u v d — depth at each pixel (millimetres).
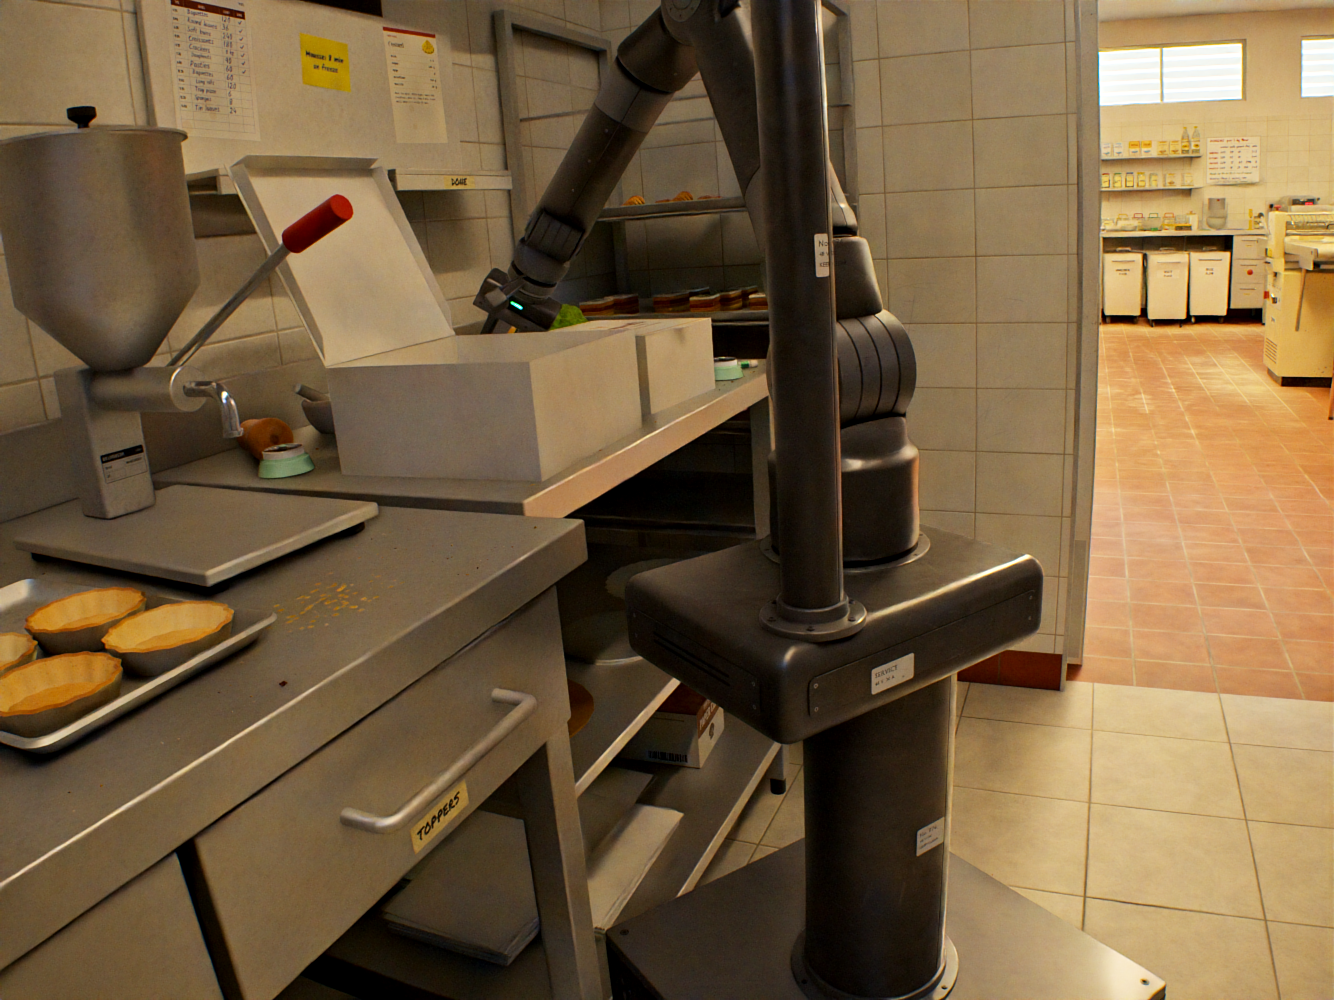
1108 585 2878
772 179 701
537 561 799
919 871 964
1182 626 2547
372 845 625
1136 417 5085
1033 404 2125
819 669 767
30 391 1056
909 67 2032
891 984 998
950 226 2093
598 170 1155
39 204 740
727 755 1835
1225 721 2049
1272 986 1300
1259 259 8493
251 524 842
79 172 741
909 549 950
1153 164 9058
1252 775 1835
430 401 1038
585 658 1457
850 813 951
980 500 2233
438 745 692
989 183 2034
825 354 731
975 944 1095
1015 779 1931
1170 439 4566
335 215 815
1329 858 1556
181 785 475
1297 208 5503
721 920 1182
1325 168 8411
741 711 805
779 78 676
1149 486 3838
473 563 772
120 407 855
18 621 698
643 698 1330
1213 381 5949
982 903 1164
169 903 473
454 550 808
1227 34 8445
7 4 983
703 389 1470
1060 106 1930
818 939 1033
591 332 1241
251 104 1312
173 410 824
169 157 806
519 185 1940
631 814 1614
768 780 2019
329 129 1461
